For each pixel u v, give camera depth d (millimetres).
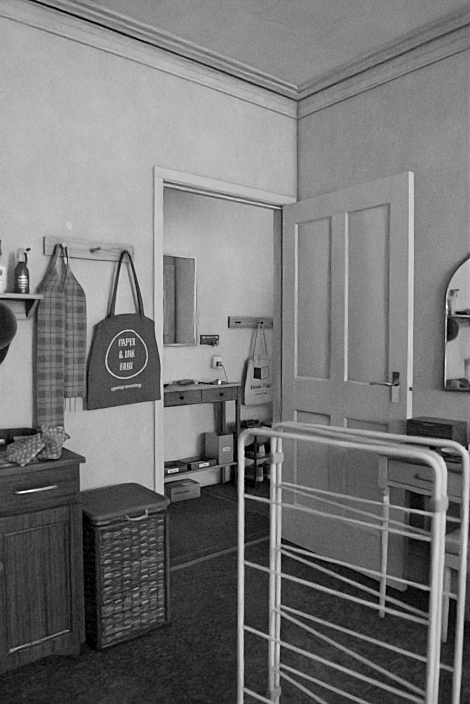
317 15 2263
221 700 1752
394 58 2579
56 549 1904
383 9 2208
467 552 1982
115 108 2427
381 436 1272
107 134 2406
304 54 2598
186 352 4194
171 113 2621
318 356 2922
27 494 1828
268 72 2788
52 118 2242
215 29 2379
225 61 2650
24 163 2174
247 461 4606
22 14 2128
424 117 2517
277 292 3239
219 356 4405
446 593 1182
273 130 3064
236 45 2517
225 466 4161
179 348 4150
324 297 2877
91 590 2068
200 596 2480
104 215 2411
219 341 4400
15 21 2124
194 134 2713
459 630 1160
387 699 1747
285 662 1965
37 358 2181
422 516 2578
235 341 4509
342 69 2723
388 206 2535
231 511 3693
